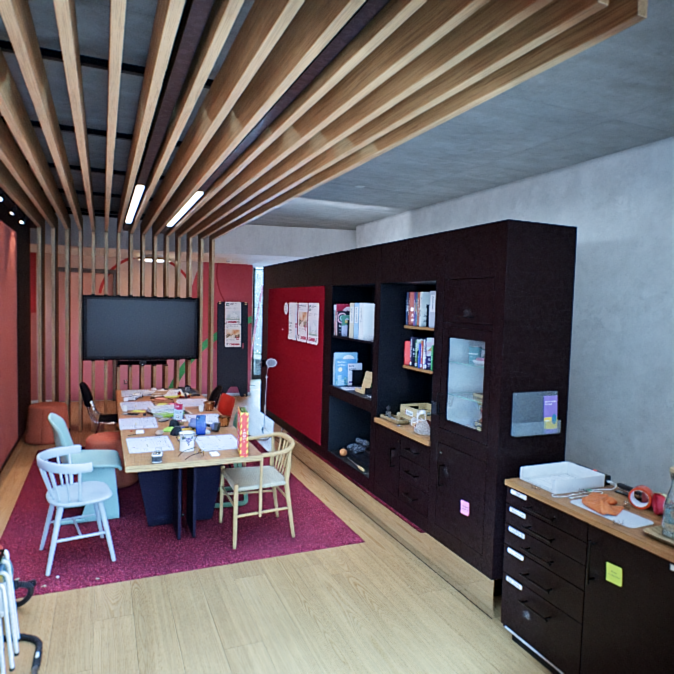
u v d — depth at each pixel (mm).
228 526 4411
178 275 7782
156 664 2751
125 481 5248
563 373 3201
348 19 1694
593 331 4164
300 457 6378
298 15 2013
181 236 7659
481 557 3173
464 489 3325
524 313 3056
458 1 1640
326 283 5382
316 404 5611
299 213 7120
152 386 7847
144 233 7433
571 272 3173
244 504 4877
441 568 3723
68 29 1810
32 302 9130
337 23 1720
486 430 3136
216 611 3235
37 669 2639
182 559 3831
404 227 6778
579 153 4041
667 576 2144
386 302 4356
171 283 9989
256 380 12768
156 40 2037
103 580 3518
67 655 2800
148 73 2393
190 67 2328
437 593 3511
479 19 1800
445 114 2532
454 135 3704
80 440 6989
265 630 3062
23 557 3798
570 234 3151
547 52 1951
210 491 4540
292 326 6323
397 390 4450
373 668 2768
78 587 3444
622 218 3935
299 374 6098
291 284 6380
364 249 4602
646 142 3734
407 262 3952
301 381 6036
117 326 7490
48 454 3865
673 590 2121
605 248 4067
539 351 3117
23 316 6619
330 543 4156
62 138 3758
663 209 3647
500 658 2877
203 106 2970
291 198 4631
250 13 2025
